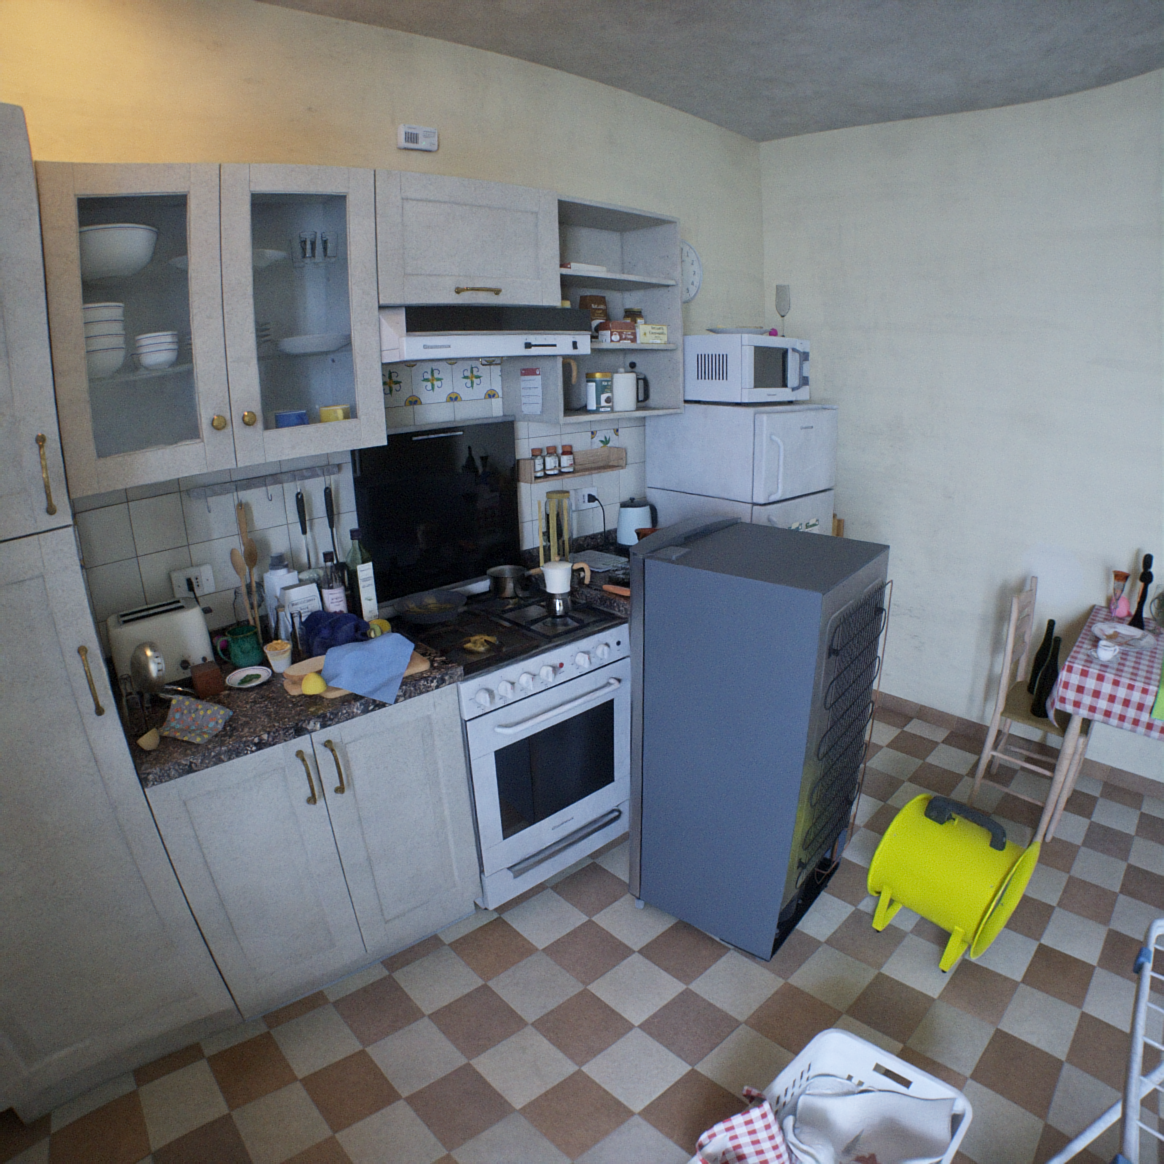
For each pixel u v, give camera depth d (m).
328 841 1.564
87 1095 1.246
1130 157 1.781
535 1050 1.534
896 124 2.385
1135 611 2.013
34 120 1.179
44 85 1.173
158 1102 1.255
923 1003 1.545
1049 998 1.451
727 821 1.710
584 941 1.918
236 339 1.397
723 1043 1.525
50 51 1.164
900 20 1.556
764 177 2.958
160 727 1.366
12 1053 1.080
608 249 2.439
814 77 2.054
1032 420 2.365
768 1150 1.066
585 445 2.610
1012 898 1.690
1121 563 2.197
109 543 1.569
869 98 2.181
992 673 2.739
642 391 2.517
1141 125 1.734
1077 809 2.236
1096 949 1.571
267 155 1.577
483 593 2.328
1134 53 1.595
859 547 1.723
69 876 1.132
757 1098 1.142
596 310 2.337
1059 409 2.264
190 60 1.353
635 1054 1.513
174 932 1.315
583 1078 1.446
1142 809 2.145
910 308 2.636
